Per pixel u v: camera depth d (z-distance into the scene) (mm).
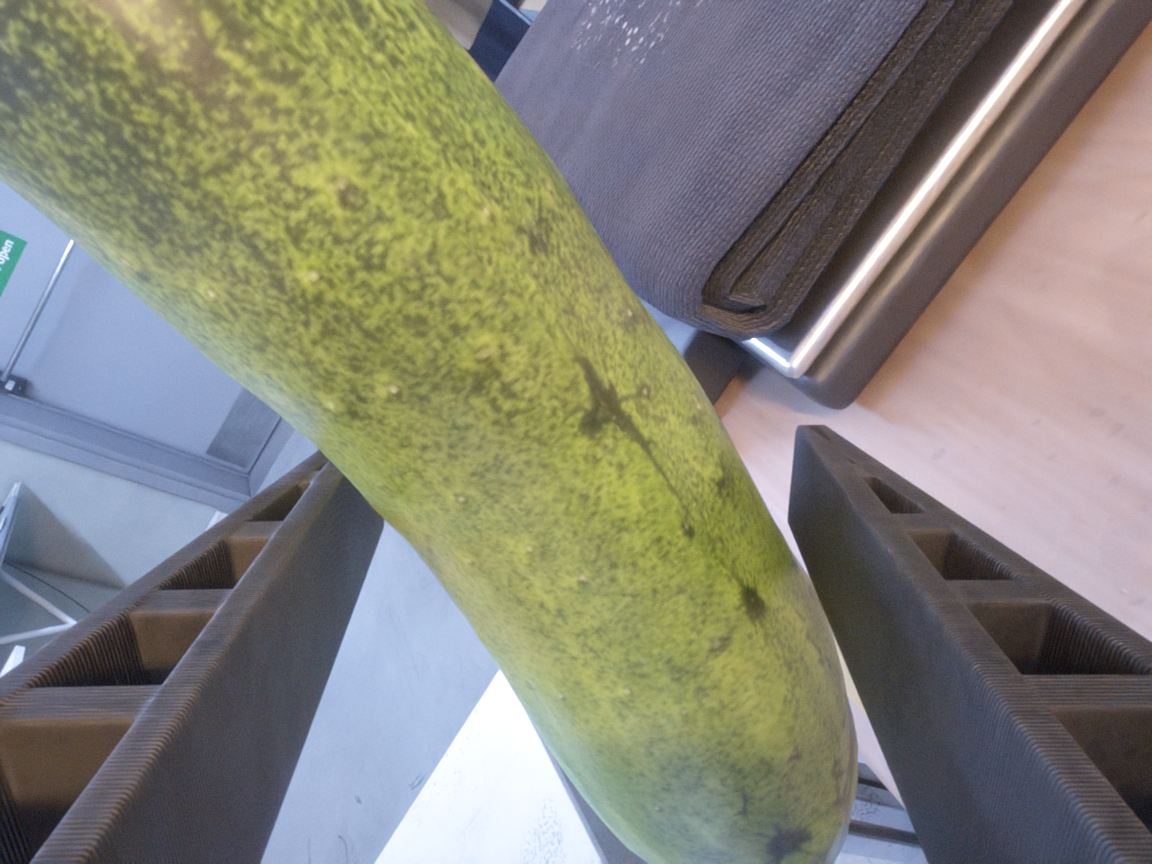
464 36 1882
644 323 92
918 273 292
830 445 108
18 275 3412
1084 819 51
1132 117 283
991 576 81
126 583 3938
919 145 287
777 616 104
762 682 103
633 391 88
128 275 74
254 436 4070
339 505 99
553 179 83
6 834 63
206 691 64
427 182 70
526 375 79
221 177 65
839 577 97
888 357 308
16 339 3509
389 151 69
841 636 97
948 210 286
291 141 65
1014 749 59
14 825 64
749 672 102
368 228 69
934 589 75
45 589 3668
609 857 310
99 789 54
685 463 93
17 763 62
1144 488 238
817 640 113
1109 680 63
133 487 3753
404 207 70
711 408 103
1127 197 274
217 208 66
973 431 283
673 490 91
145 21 60
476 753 387
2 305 3437
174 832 59
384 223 69
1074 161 293
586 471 86
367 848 2125
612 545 90
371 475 86
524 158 80
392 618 2479
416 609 2391
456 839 375
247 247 68
